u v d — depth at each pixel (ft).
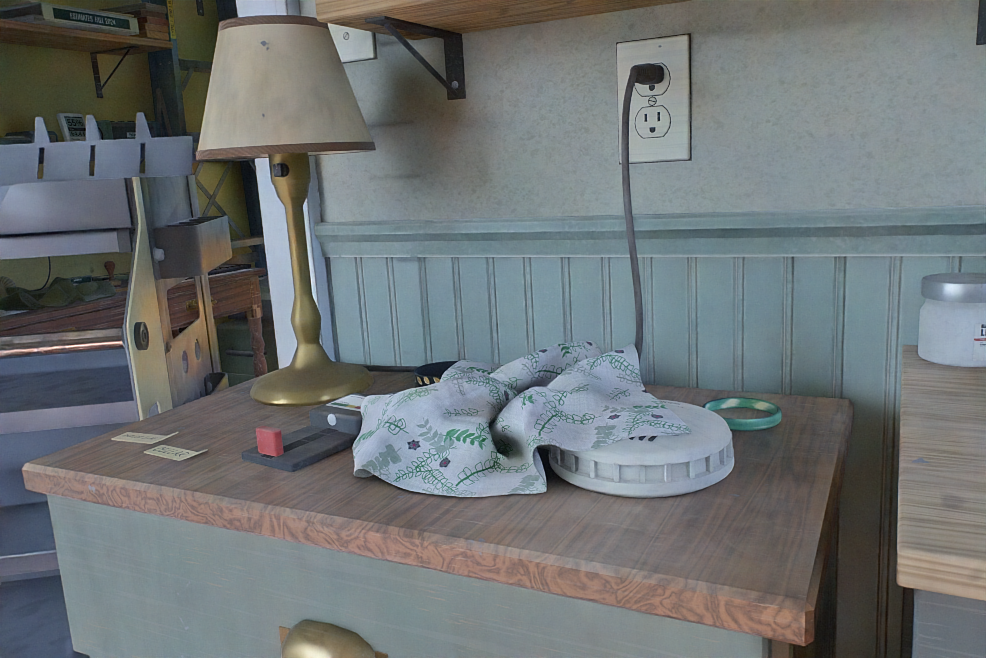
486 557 1.580
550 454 1.930
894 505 2.497
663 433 1.785
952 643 1.165
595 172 2.710
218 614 1.991
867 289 2.406
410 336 3.172
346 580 1.777
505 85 2.790
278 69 2.384
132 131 7.981
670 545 1.536
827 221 2.375
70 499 2.162
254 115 2.368
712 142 2.523
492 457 1.929
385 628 1.754
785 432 2.101
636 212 2.675
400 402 2.043
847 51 2.310
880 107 2.302
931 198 2.292
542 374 2.450
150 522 2.035
